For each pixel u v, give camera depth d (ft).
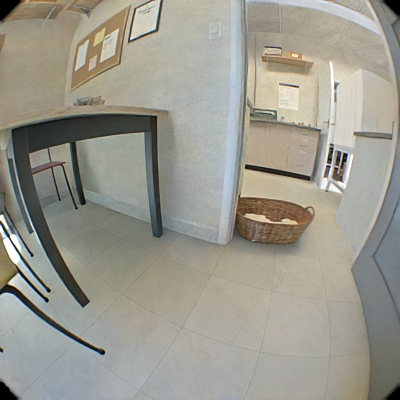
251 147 8.523
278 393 0.740
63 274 1.339
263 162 8.568
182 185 3.084
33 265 1.928
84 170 4.370
